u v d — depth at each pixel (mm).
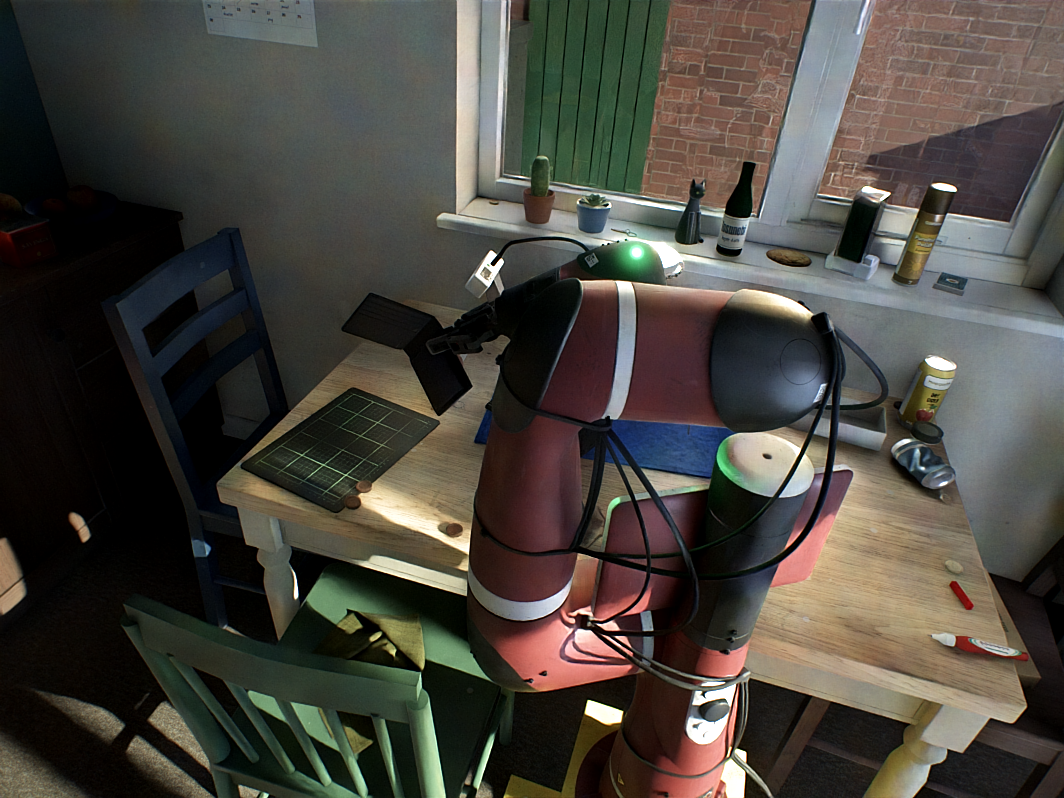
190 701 984
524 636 694
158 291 1399
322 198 1867
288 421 1333
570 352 483
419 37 1573
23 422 1678
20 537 1740
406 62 1611
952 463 1757
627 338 478
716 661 706
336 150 1780
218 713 976
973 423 1686
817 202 1681
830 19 1461
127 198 2056
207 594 1729
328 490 1180
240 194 1935
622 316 482
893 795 1140
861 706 1075
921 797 1588
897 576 1108
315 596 1377
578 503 616
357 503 1154
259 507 1175
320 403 1387
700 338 482
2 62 1832
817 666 1000
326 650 1278
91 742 1567
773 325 482
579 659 742
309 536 1241
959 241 1637
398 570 1220
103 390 1880
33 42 1865
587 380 486
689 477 1274
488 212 1802
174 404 1453
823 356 487
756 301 496
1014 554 1846
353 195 1836
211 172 1924
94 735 1581
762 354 477
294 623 1323
